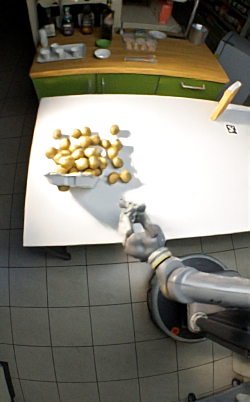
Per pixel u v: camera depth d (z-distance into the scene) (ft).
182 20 9.990
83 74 3.192
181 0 3.052
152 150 2.929
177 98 3.366
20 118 6.132
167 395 3.841
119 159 2.642
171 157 2.918
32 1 2.636
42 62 2.987
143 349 4.262
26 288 4.514
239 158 3.046
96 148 2.763
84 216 2.530
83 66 3.034
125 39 3.461
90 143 2.666
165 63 3.241
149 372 4.062
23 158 5.643
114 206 2.603
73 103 3.131
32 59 7.310
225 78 3.295
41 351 4.035
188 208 2.677
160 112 3.203
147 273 4.888
